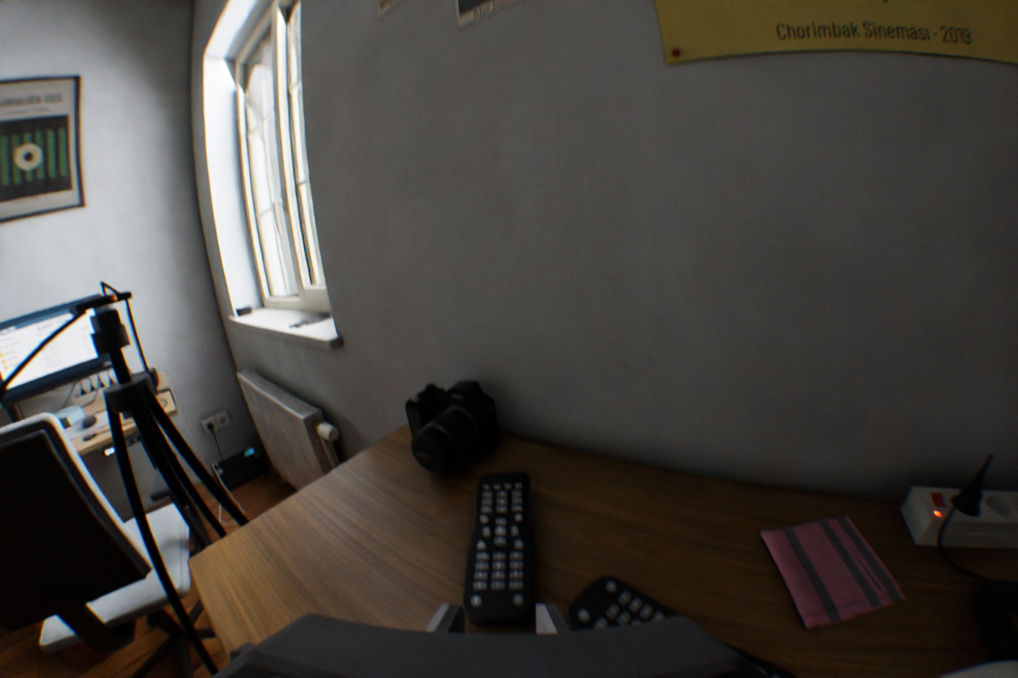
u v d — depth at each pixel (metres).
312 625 0.052
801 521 0.266
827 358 0.276
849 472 0.278
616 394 0.434
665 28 0.264
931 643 0.092
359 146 0.567
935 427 0.207
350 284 0.701
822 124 0.218
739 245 0.303
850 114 0.198
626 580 0.263
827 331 0.270
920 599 0.128
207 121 1.129
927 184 0.172
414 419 0.502
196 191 1.401
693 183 0.311
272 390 1.106
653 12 0.264
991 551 0.113
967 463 0.181
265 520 0.358
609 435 0.458
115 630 0.354
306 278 1.152
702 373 0.363
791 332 0.294
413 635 0.055
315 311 1.181
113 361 0.363
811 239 0.259
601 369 0.437
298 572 0.286
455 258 0.517
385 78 0.486
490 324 0.517
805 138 0.233
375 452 0.515
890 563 0.174
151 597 0.436
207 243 1.454
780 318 0.297
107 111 0.894
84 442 0.628
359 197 0.605
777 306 0.296
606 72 0.317
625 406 0.432
